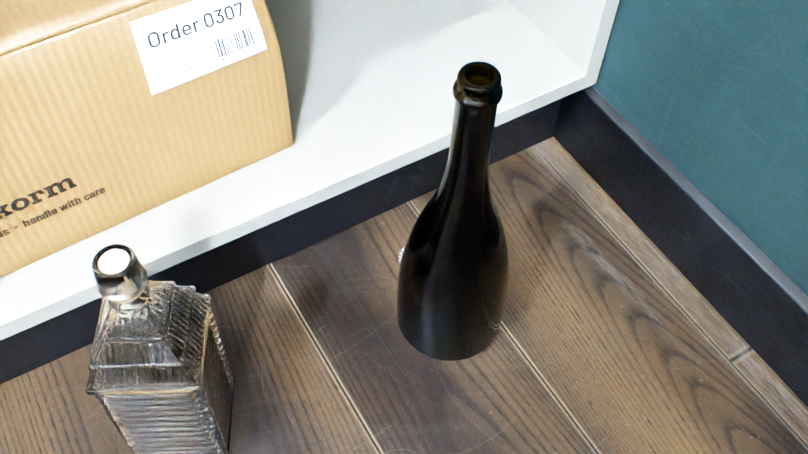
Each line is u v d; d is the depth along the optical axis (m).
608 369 0.739
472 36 0.830
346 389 0.724
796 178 0.643
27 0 0.542
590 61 0.783
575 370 0.738
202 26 0.588
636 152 0.787
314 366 0.736
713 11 0.649
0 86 0.528
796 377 0.715
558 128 0.891
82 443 0.690
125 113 0.600
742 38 0.634
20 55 0.522
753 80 0.641
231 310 0.770
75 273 0.651
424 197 0.856
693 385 0.731
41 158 0.585
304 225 0.786
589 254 0.815
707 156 0.722
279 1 0.859
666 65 0.721
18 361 0.711
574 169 0.882
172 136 0.643
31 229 0.627
